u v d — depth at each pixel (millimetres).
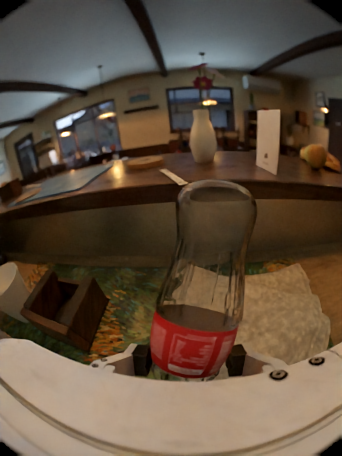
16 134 2993
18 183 441
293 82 1929
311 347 124
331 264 249
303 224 282
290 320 149
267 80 2001
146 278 304
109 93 2642
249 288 206
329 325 143
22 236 369
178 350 67
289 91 2154
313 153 283
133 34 907
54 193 306
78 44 804
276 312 171
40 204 290
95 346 195
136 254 359
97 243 351
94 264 350
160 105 2808
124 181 290
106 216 309
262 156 288
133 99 2732
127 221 312
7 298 167
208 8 443
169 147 3328
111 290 287
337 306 172
